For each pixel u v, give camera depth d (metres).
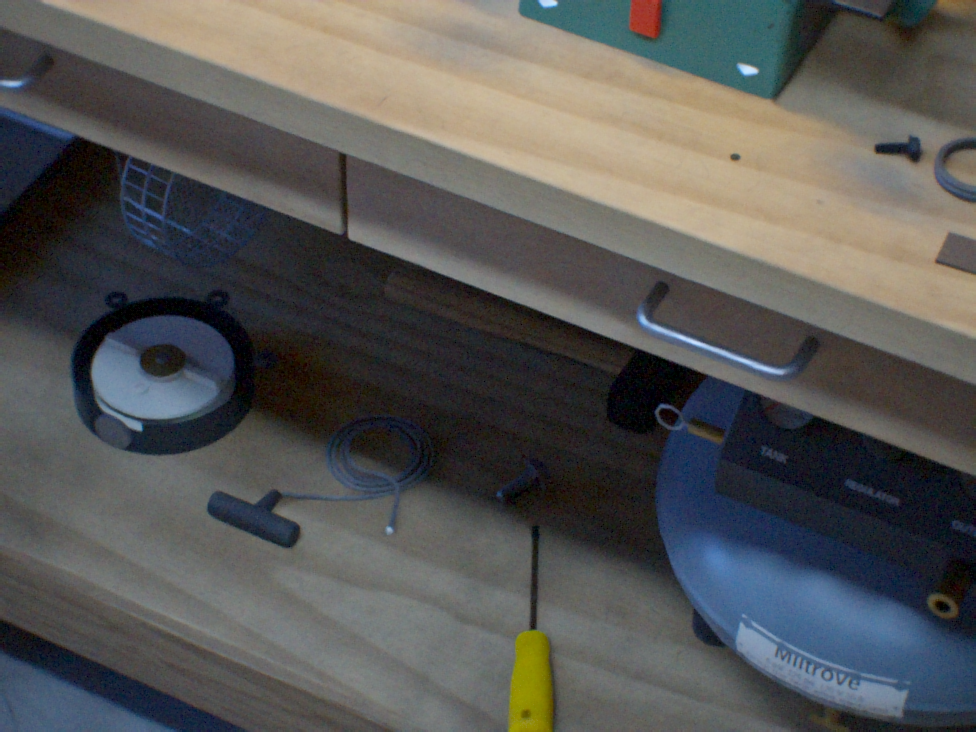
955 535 1.898
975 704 1.950
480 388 2.368
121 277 2.459
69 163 2.568
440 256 1.691
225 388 2.324
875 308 1.470
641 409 2.308
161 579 2.210
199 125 1.722
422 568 2.222
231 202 2.495
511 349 2.402
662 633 2.178
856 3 1.456
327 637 2.170
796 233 1.503
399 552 2.234
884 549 1.932
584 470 2.301
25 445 2.312
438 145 1.554
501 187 1.551
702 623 2.160
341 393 2.361
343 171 1.691
